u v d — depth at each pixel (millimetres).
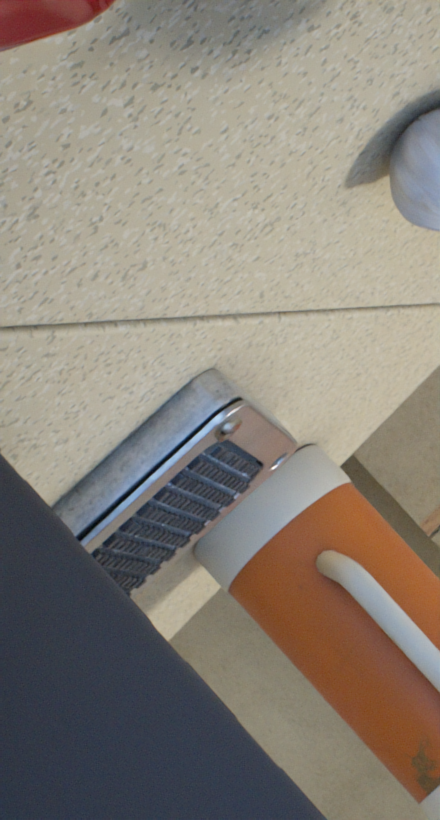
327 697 959
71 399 625
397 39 575
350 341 857
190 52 470
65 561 580
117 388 652
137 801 551
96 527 712
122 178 503
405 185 647
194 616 2868
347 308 815
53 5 324
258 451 803
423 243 809
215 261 619
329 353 845
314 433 965
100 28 423
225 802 562
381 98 609
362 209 697
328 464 970
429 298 906
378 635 932
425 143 638
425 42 597
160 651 579
